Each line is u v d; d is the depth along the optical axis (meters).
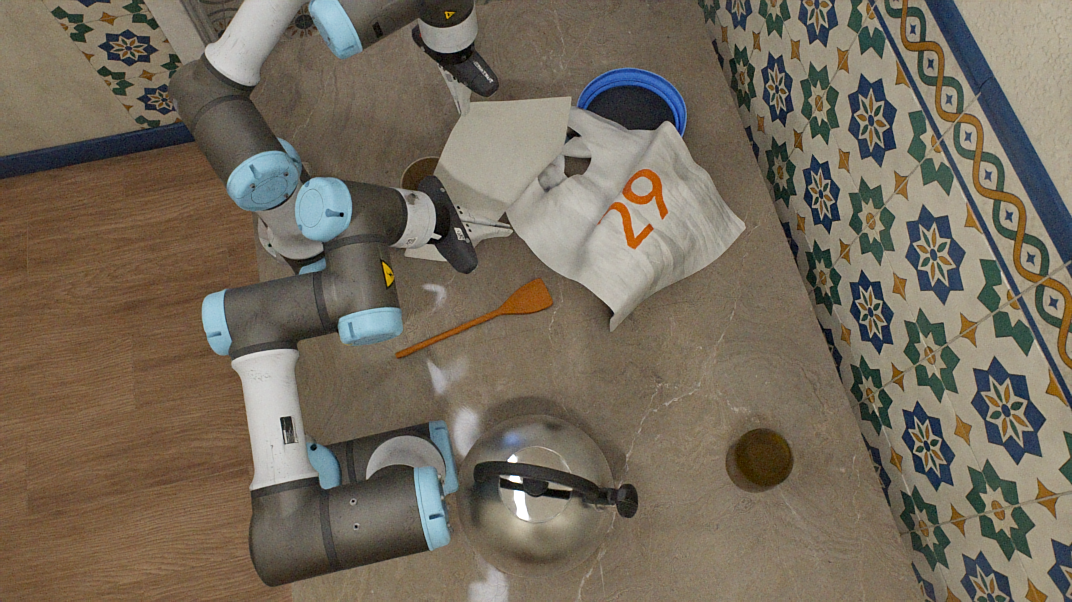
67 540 1.836
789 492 1.132
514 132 1.132
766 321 1.228
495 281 1.258
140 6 1.781
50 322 2.036
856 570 1.093
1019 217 0.843
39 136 2.090
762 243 1.277
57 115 2.035
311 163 1.342
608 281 1.149
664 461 1.151
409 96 1.390
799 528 1.114
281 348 0.770
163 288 2.067
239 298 0.774
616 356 1.210
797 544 1.106
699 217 1.227
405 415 1.180
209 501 1.865
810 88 1.228
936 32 0.912
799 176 1.327
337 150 1.351
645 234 1.175
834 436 1.161
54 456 1.908
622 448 1.158
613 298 1.145
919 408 1.115
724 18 1.494
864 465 1.145
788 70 1.286
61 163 2.190
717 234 1.259
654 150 1.221
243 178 0.841
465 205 1.178
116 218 2.145
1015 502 0.950
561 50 1.423
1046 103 0.776
